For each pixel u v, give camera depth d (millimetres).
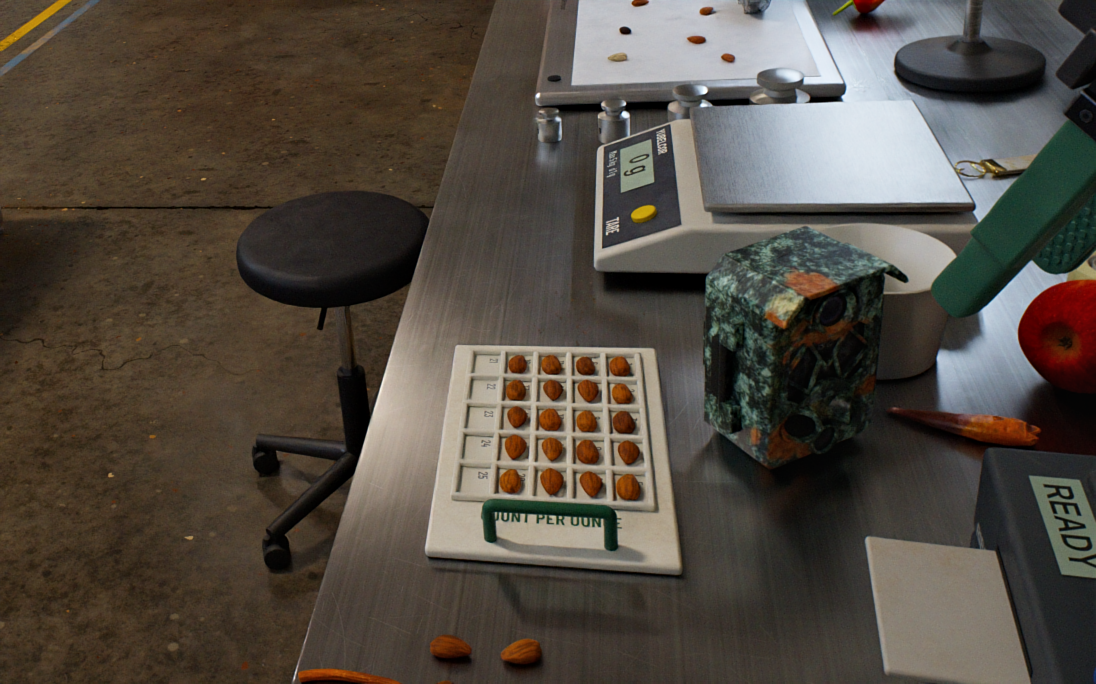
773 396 686
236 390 2467
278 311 2741
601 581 659
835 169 928
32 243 3300
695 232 910
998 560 553
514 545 685
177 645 1839
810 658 589
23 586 2016
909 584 553
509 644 628
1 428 2472
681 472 731
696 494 711
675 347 854
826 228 832
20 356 2735
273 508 2103
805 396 696
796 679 579
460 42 4337
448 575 682
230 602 1906
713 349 712
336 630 656
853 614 610
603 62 1354
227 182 3482
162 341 2698
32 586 2013
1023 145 1054
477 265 1010
